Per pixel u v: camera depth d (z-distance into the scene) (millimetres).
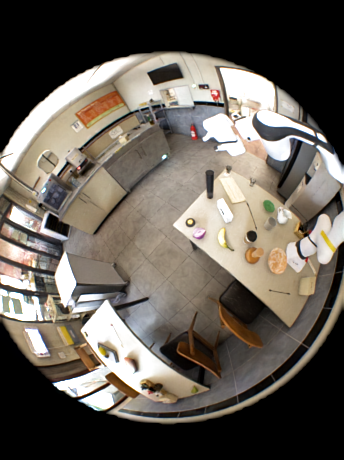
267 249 564
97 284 996
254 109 1521
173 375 430
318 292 228
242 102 1572
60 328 745
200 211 769
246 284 550
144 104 1612
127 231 1823
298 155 489
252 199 683
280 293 447
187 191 1735
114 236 1878
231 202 720
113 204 1930
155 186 1957
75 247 2184
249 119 161
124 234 1824
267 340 420
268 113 71
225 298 791
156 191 1911
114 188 1737
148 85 979
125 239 1788
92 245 1996
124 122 1330
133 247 1701
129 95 1449
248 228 641
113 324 686
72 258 967
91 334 698
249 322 651
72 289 740
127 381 438
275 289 471
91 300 886
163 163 2126
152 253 1586
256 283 531
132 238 1754
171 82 789
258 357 331
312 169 379
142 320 1326
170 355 718
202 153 1944
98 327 706
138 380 439
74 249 2179
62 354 409
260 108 1135
